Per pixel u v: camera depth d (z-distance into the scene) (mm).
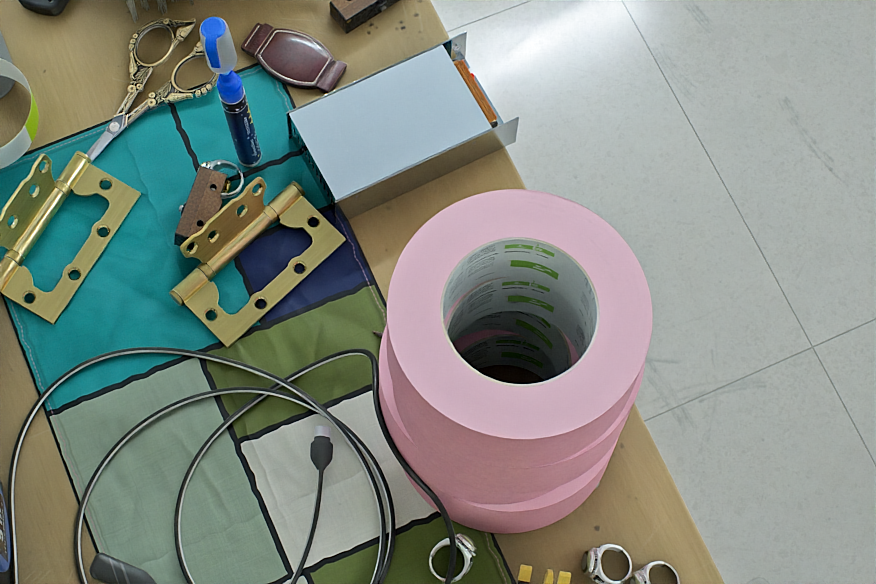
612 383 852
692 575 1013
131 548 1013
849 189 1994
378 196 1082
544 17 2072
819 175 2000
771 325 1931
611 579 1011
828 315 1936
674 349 1918
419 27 1145
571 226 883
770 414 1892
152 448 1035
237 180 1101
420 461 954
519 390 850
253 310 1065
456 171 1107
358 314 1069
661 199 1986
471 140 1078
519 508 976
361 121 1080
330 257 1083
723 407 1894
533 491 927
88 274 1076
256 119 1117
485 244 878
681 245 1965
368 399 1049
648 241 1966
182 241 1071
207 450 1036
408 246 877
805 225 1977
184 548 1013
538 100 2030
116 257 1081
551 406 847
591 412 846
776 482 1864
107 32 1141
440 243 878
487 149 1102
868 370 1913
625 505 1028
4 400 1046
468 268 891
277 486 1028
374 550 1015
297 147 1106
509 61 2049
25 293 1066
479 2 2078
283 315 1068
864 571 1828
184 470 1031
